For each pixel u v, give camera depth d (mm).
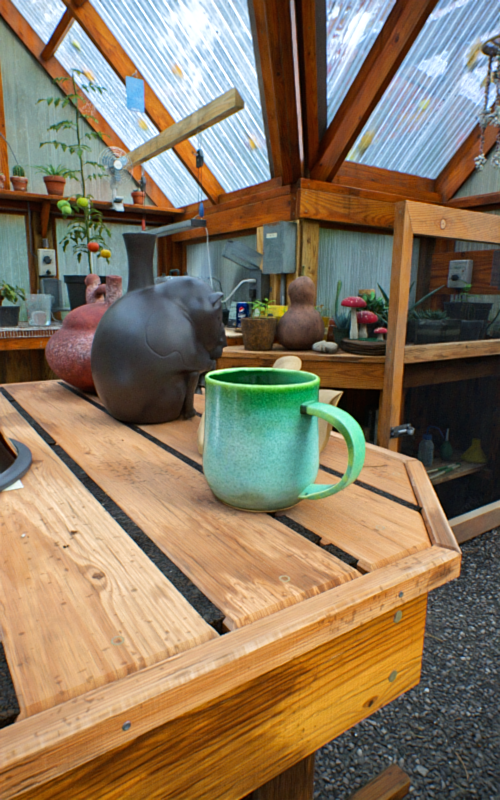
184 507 366
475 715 1171
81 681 202
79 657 215
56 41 2358
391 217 2267
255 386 332
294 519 349
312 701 277
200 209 2155
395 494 394
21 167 2436
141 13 1983
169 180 2881
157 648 221
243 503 352
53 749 177
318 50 1721
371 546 312
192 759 235
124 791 217
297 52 1659
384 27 1730
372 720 1156
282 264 2041
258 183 2276
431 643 1413
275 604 253
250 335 1752
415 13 1625
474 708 1192
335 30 1702
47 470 440
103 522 341
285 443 341
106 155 2542
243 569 285
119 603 253
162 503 373
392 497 389
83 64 2514
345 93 1918
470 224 1632
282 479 344
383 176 2324
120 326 558
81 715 185
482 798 978
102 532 327
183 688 205
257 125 2059
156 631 232
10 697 194
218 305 600
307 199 1990
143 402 566
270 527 336
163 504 371
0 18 2440
